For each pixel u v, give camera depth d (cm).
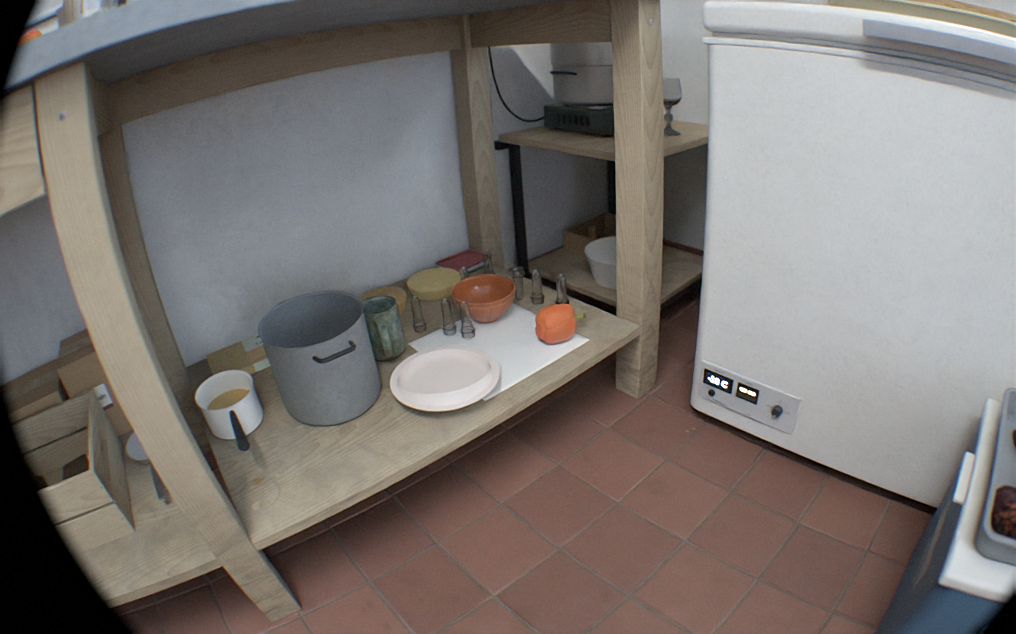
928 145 59.7
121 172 74.4
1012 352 54.6
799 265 82.0
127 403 42.4
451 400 85.4
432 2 78.4
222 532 53.2
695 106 158.0
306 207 115.8
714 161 88.6
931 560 44.5
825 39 67.1
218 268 102.2
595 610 68.5
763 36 75.2
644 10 89.3
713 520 84.0
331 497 68.0
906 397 71.3
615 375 129.4
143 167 83.7
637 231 105.3
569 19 102.7
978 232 56.6
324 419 82.5
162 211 89.3
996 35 45.9
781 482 89.9
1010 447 45.1
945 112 56.1
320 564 74.8
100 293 38.9
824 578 66.2
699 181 165.8
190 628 52.6
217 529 52.6
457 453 105.3
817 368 83.9
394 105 126.2
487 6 102.7
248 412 79.1
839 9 63.3
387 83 123.1
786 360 88.5
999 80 47.8
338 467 74.3
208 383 82.1
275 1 44.3
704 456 100.2
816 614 59.7
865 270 73.0
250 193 104.6
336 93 114.2
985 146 52.6
